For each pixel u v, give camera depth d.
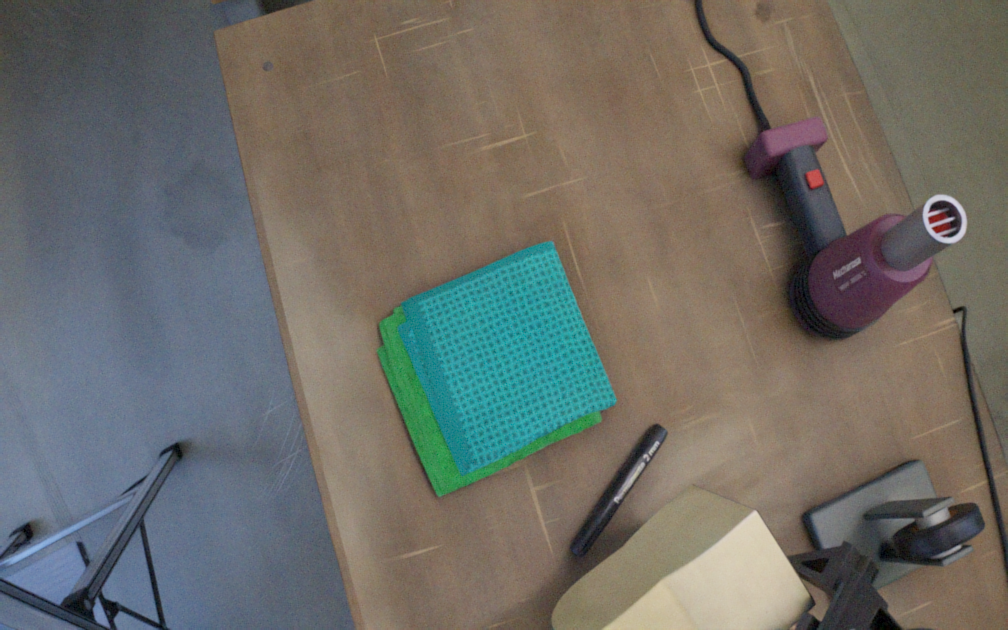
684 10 0.934
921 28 1.930
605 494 0.810
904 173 1.850
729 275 0.871
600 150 0.895
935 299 0.872
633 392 0.843
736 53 0.924
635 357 0.850
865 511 0.802
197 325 1.735
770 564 0.591
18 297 1.737
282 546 1.648
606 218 0.880
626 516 0.817
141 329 1.730
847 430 0.840
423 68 0.910
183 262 1.763
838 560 0.584
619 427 0.835
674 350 0.853
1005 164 1.863
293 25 0.917
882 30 1.925
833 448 0.836
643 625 0.588
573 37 0.923
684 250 0.875
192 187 1.798
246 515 1.658
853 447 0.837
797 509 0.823
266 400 1.707
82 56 1.857
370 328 0.849
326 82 0.904
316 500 1.669
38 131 1.817
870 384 0.851
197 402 1.702
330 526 0.808
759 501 0.823
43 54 1.857
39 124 1.820
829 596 0.805
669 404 0.841
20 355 1.711
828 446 0.836
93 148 1.811
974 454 0.838
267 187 0.877
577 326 0.836
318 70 0.907
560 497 0.820
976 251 1.816
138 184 1.796
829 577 0.581
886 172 0.898
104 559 1.111
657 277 0.868
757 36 0.930
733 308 0.864
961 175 1.853
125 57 1.859
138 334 1.728
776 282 0.871
